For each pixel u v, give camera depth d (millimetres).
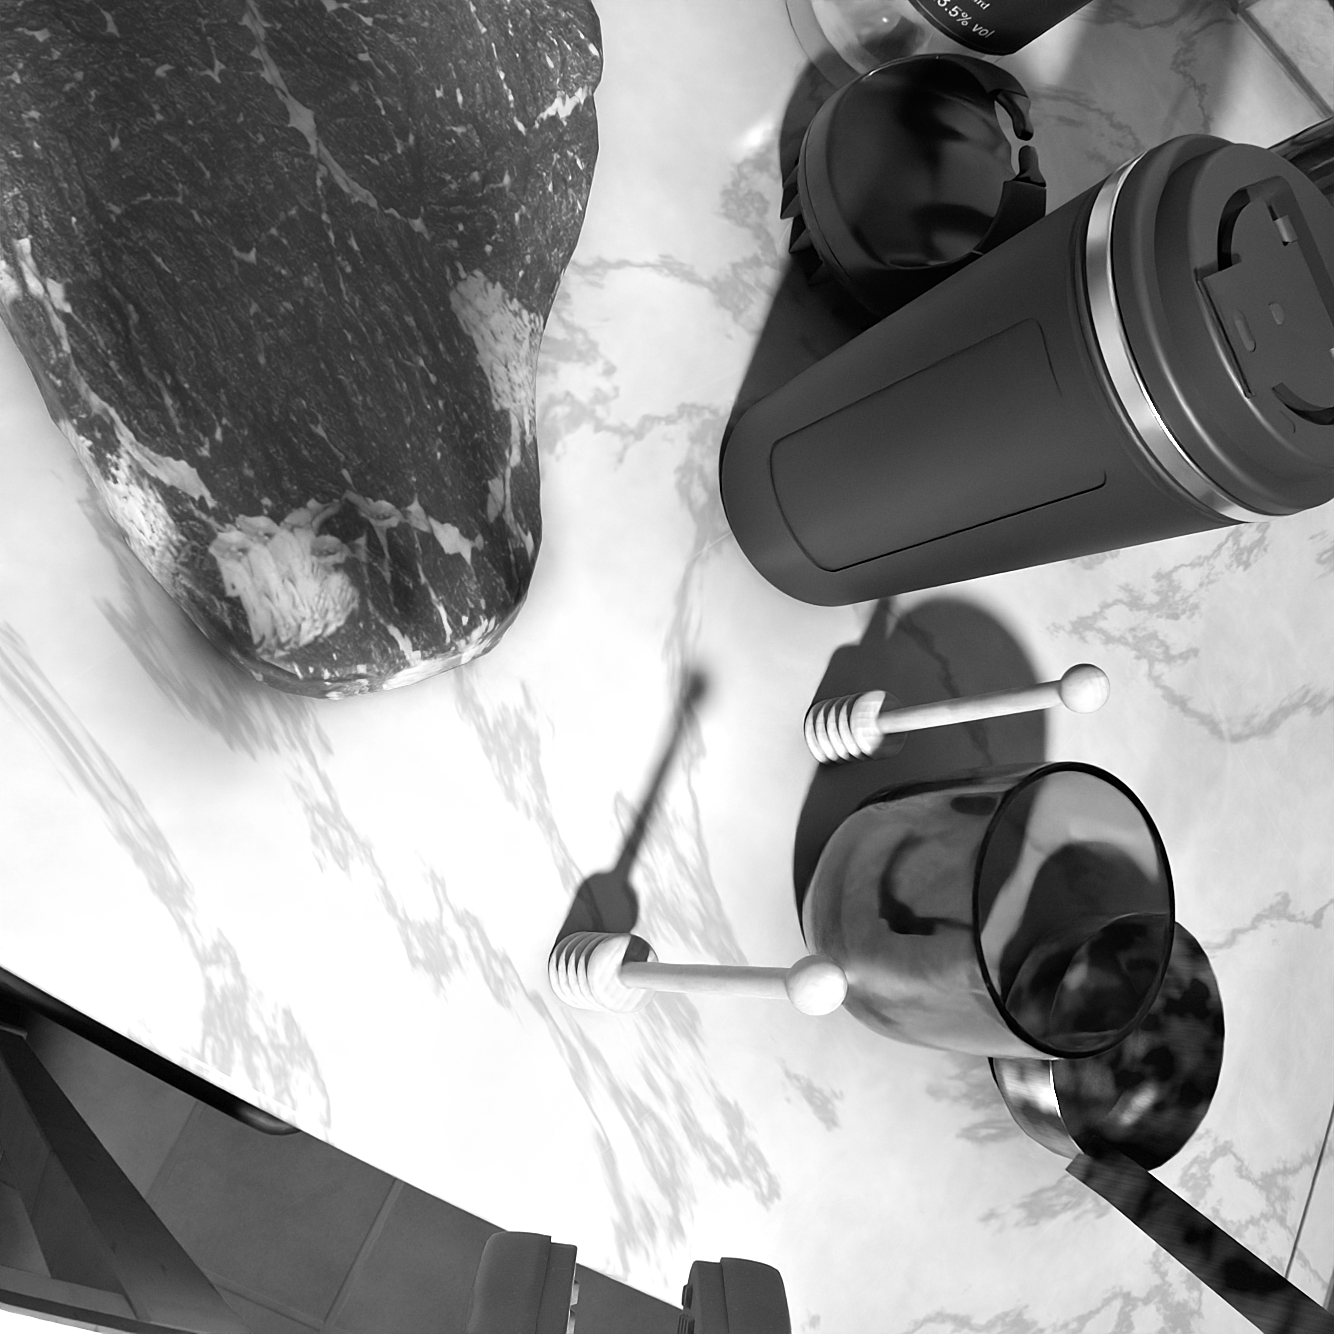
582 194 378
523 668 365
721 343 417
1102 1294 438
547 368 384
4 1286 295
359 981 329
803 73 455
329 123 342
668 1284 357
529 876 357
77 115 308
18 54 302
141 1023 300
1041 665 466
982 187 415
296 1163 1164
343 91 345
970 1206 414
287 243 331
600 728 374
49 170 303
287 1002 319
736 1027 381
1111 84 548
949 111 420
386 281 343
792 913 397
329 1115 319
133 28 316
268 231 328
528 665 366
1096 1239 440
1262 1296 311
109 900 301
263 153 331
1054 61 530
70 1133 571
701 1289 150
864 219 399
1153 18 576
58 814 298
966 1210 413
